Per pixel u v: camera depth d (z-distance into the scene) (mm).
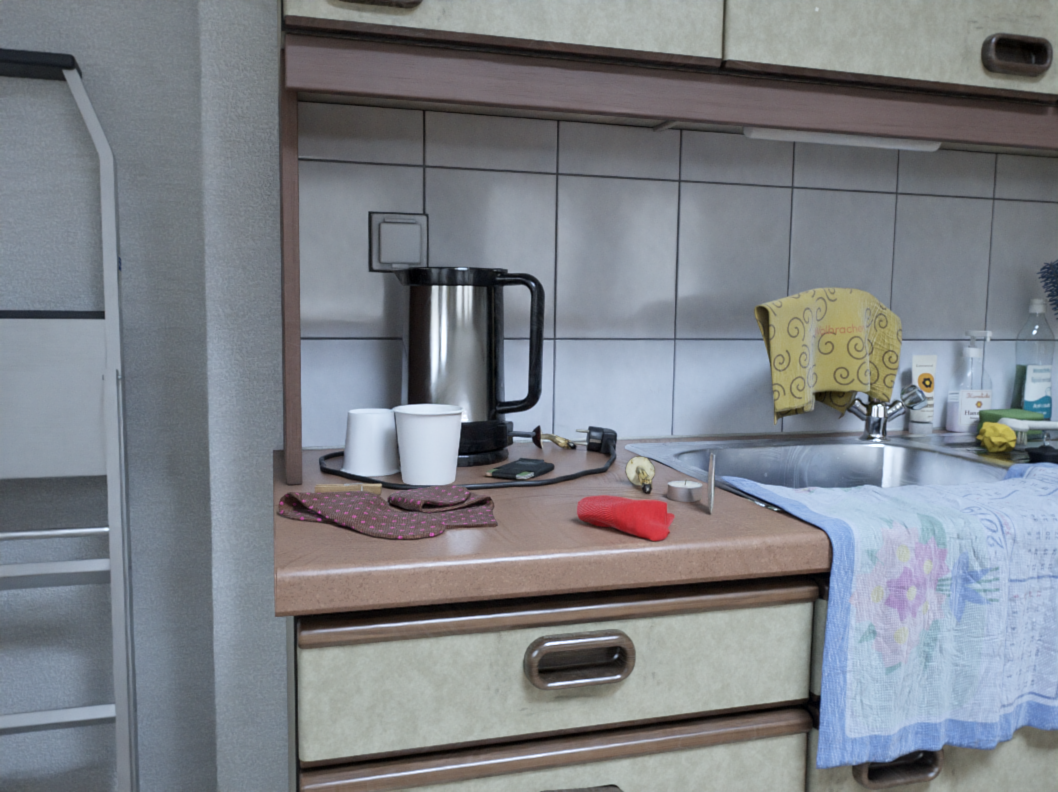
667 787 850
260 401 1268
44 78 1488
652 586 846
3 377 1425
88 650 1612
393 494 941
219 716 1296
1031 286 1619
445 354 1154
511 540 806
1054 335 1645
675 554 806
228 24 1207
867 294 1373
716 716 874
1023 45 1156
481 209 1321
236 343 1251
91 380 1460
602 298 1389
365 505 876
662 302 1418
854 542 856
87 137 1528
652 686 834
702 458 1325
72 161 1525
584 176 1363
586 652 827
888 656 870
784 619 868
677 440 1421
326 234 1262
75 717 1394
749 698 866
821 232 1486
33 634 1583
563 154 1348
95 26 1515
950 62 1125
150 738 1658
